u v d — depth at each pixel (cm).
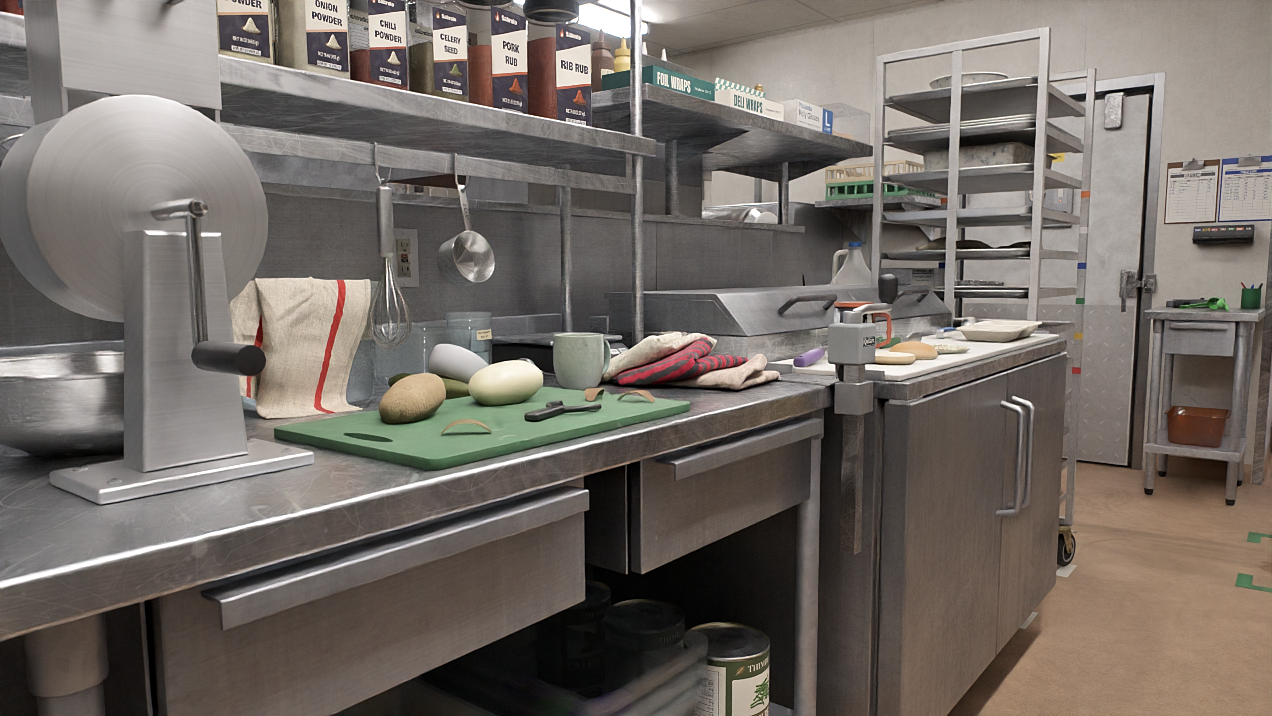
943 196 330.0
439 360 131.8
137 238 77.5
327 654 76.1
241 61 108.6
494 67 154.3
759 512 135.6
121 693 69.5
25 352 116.0
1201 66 433.0
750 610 175.6
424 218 169.7
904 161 479.4
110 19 78.6
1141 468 466.1
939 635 171.3
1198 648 246.9
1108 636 255.3
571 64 167.1
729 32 572.5
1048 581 244.8
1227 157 429.8
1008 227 497.4
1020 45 484.6
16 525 66.6
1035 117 252.2
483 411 112.5
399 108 127.5
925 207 514.1
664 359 144.7
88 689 62.2
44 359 104.8
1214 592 289.6
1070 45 468.9
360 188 410.4
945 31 509.5
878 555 158.4
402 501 78.0
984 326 232.5
